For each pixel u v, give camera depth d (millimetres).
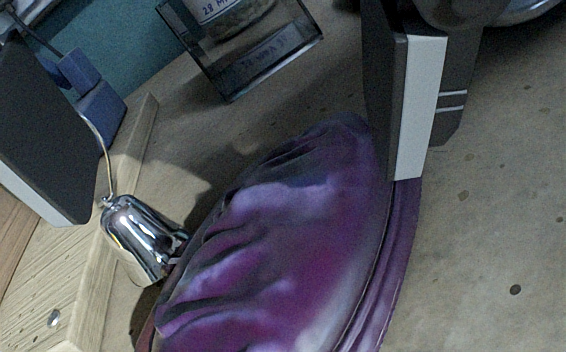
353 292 100
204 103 333
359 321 97
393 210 116
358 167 124
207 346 101
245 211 135
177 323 111
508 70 145
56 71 347
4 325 198
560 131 110
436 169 132
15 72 66
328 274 101
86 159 91
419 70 55
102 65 591
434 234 114
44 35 555
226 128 264
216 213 151
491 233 102
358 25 269
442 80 63
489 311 87
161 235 180
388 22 52
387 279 103
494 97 139
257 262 113
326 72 240
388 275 104
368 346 93
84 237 216
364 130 143
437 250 109
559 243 87
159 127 361
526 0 136
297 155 145
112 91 387
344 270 101
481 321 86
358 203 114
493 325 84
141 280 179
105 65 592
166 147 307
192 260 134
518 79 138
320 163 131
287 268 105
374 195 117
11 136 64
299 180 123
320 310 96
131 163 293
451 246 107
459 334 88
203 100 341
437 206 121
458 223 111
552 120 115
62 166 80
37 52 564
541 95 125
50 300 183
